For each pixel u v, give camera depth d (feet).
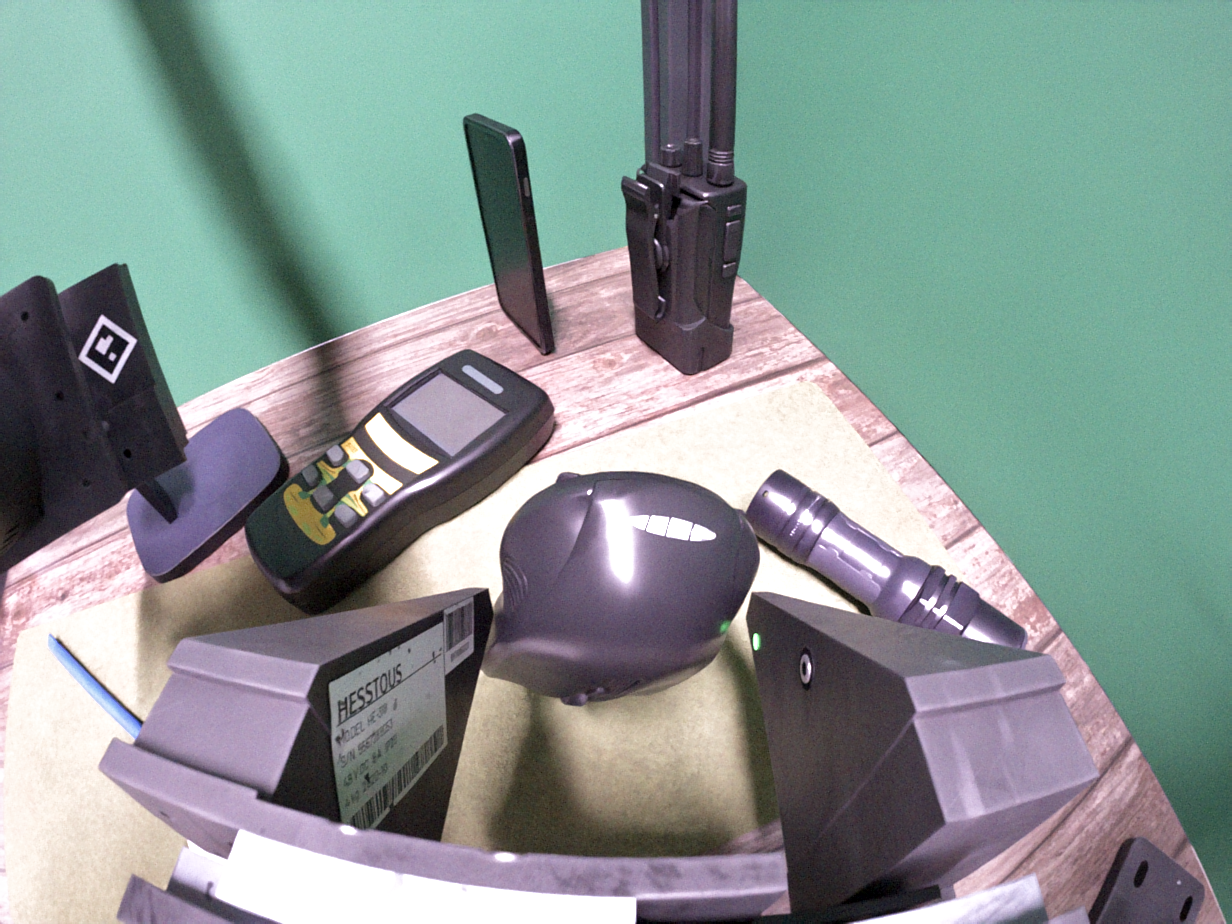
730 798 0.604
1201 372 0.384
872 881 0.182
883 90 0.677
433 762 0.320
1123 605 0.564
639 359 1.135
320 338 1.239
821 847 0.248
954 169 0.633
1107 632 0.599
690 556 0.385
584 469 0.947
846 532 0.725
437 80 0.927
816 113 0.836
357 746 0.221
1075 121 0.421
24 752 0.564
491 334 1.218
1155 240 0.390
